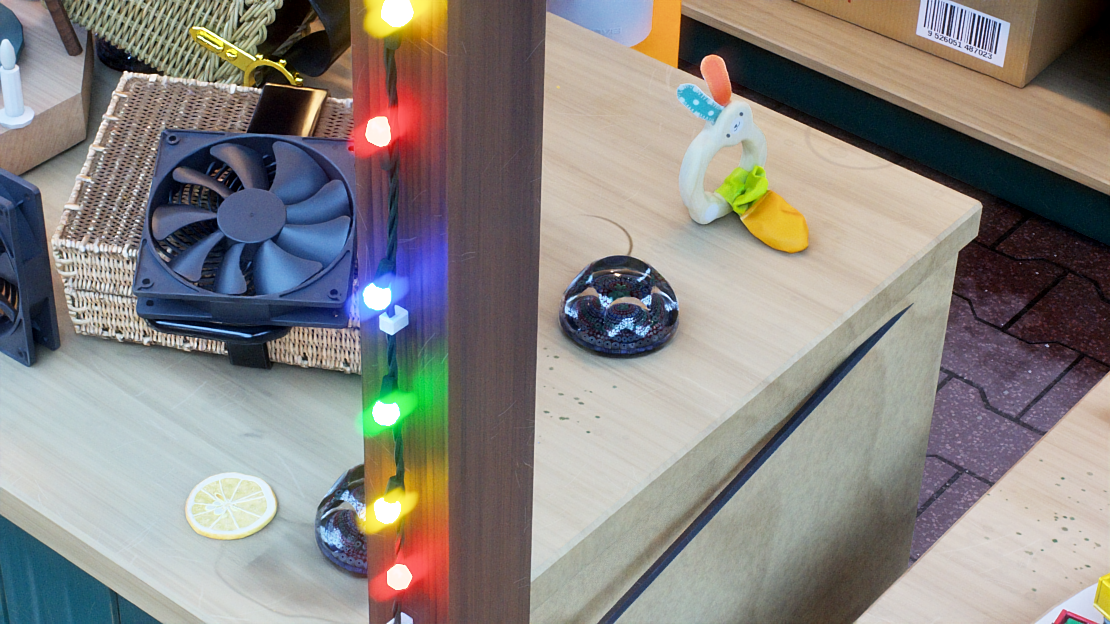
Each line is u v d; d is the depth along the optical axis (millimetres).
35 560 1416
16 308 1469
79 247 1372
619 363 1443
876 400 1593
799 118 3260
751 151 1557
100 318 1425
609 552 1362
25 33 1651
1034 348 2863
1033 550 1466
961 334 2880
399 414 1041
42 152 1587
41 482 1341
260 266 1334
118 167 1414
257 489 1338
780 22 3230
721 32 3299
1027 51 3075
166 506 1328
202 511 1322
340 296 1312
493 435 1061
